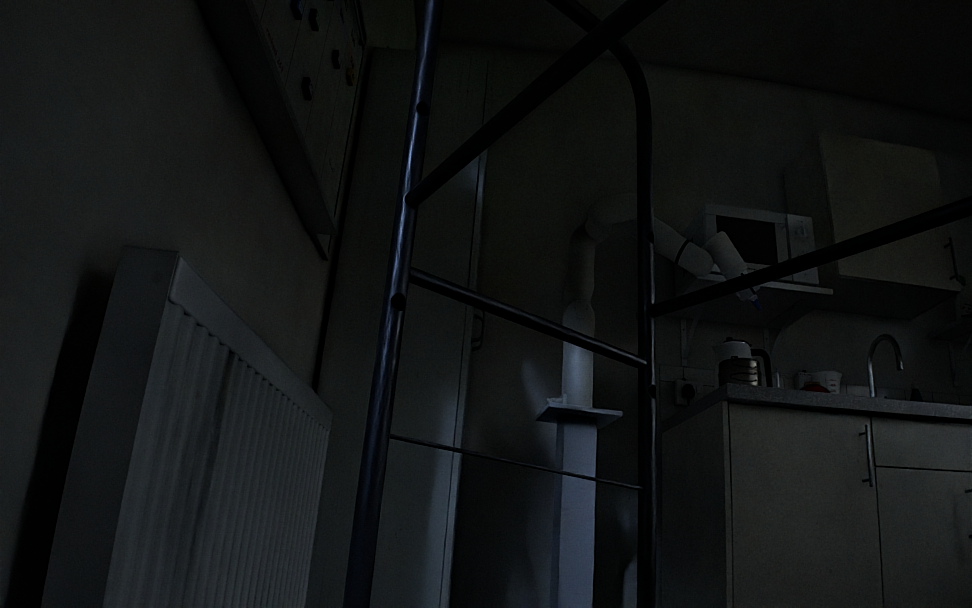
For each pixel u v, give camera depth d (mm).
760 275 813
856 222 2284
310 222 1337
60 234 552
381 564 1392
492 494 2248
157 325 566
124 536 520
